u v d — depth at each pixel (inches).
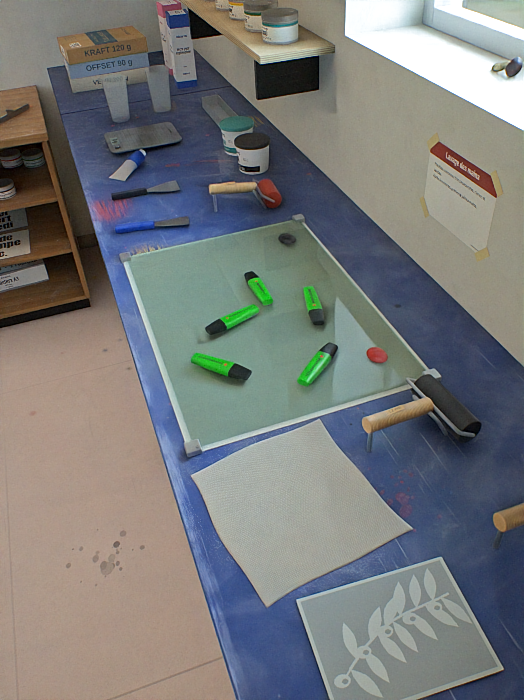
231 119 70.89
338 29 55.41
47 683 60.98
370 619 29.35
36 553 72.21
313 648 28.45
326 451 37.38
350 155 59.79
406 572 31.09
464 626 28.87
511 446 37.05
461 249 46.08
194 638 63.78
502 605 29.67
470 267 45.57
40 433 86.71
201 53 103.37
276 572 31.52
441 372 42.22
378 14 54.39
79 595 67.97
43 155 106.08
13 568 70.85
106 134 76.35
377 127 53.35
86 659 62.62
